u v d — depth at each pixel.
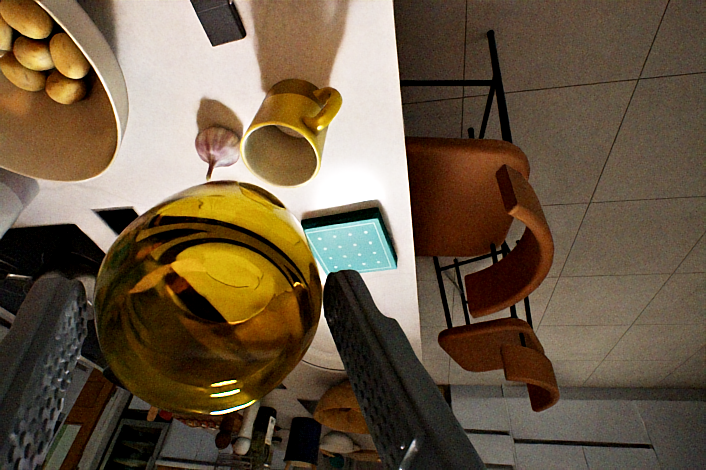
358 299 0.121
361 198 0.520
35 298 0.092
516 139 1.452
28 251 0.716
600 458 2.830
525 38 1.171
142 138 0.478
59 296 0.095
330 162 0.478
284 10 0.346
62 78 0.387
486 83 0.989
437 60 1.255
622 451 2.831
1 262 0.762
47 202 0.599
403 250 0.597
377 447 0.099
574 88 1.274
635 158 1.455
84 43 0.298
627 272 1.993
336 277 0.131
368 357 0.105
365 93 0.401
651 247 1.827
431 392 0.093
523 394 3.315
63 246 0.688
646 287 2.076
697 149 1.393
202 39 0.374
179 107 0.438
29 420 0.072
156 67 0.401
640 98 1.272
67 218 0.627
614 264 1.954
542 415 3.118
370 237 0.548
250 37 0.368
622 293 2.141
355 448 1.732
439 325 2.642
